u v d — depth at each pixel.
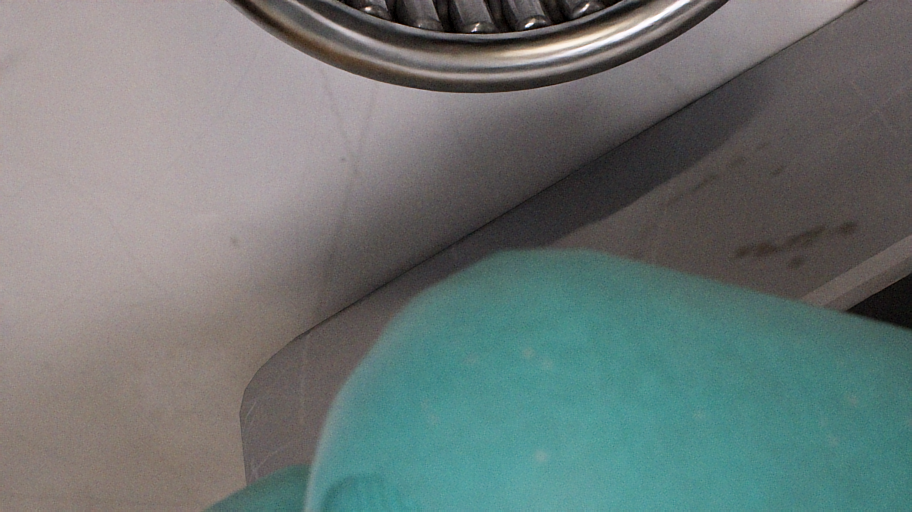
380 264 0.163
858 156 0.136
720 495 0.051
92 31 0.147
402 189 0.159
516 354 0.053
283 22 0.122
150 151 0.154
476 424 0.052
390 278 0.164
